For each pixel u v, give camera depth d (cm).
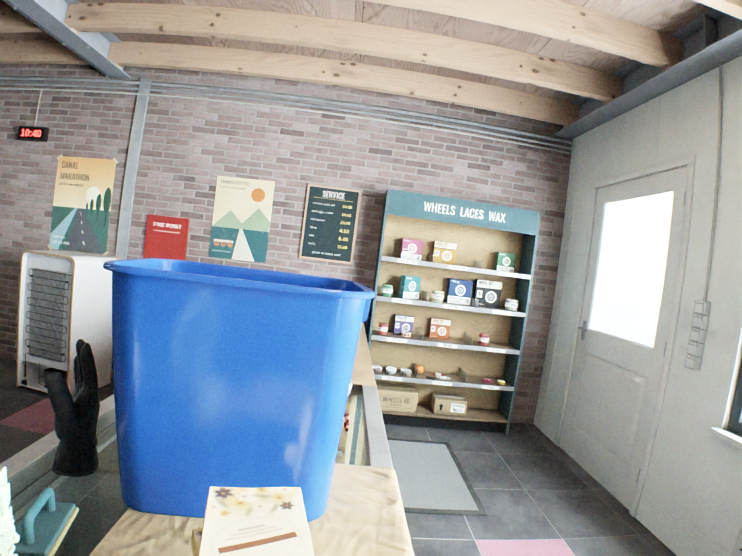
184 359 51.2
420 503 217.9
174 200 331.0
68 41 251.3
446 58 255.6
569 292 332.8
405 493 226.7
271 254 339.1
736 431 164.7
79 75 318.8
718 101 189.9
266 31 246.7
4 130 315.7
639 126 258.9
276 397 53.9
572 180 346.8
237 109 331.3
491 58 257.6
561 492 242.2
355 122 338.8
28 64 314.1
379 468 76.7
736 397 168.2
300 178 337.8
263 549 35.4
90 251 327.4
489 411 351.3
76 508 49.0
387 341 347.4
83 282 278.8
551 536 195.6
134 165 324.8
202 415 52.4
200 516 54.0
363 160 340.8
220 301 51.2
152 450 51.8
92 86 315.6
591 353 290.5
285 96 327.8
